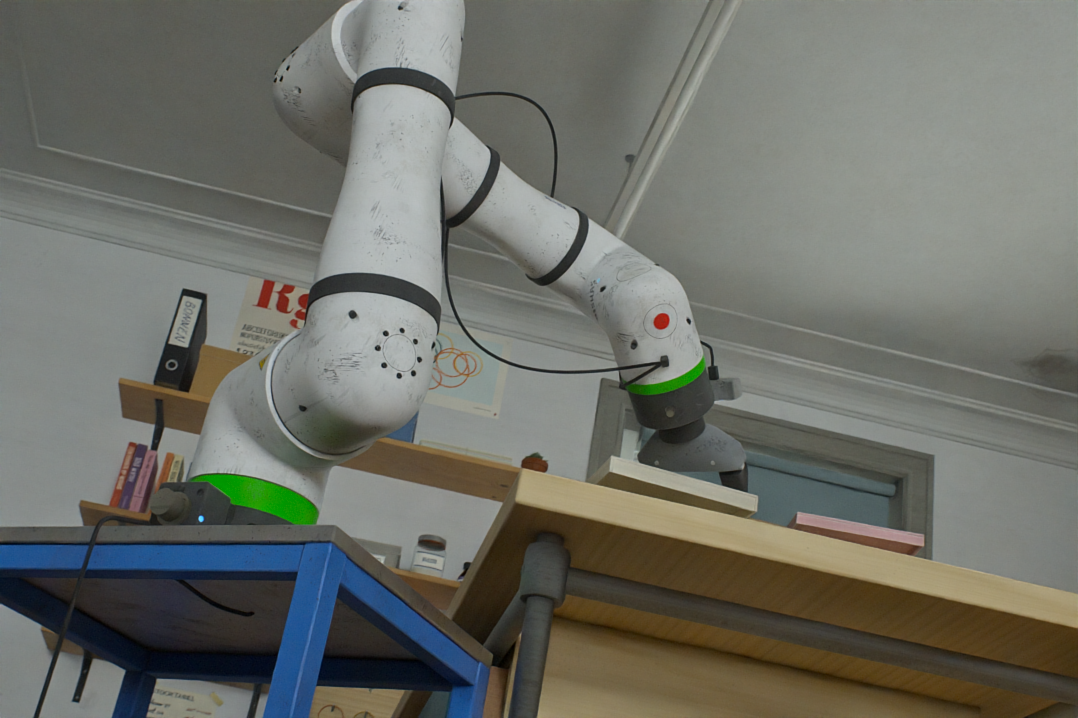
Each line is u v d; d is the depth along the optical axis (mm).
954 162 3837
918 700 1665
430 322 1361
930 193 3970
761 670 1644
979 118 3667
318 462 1399
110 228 4701
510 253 1780
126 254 4697
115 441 4406
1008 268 4225
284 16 3741
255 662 1525
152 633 1525
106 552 1276
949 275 4304
